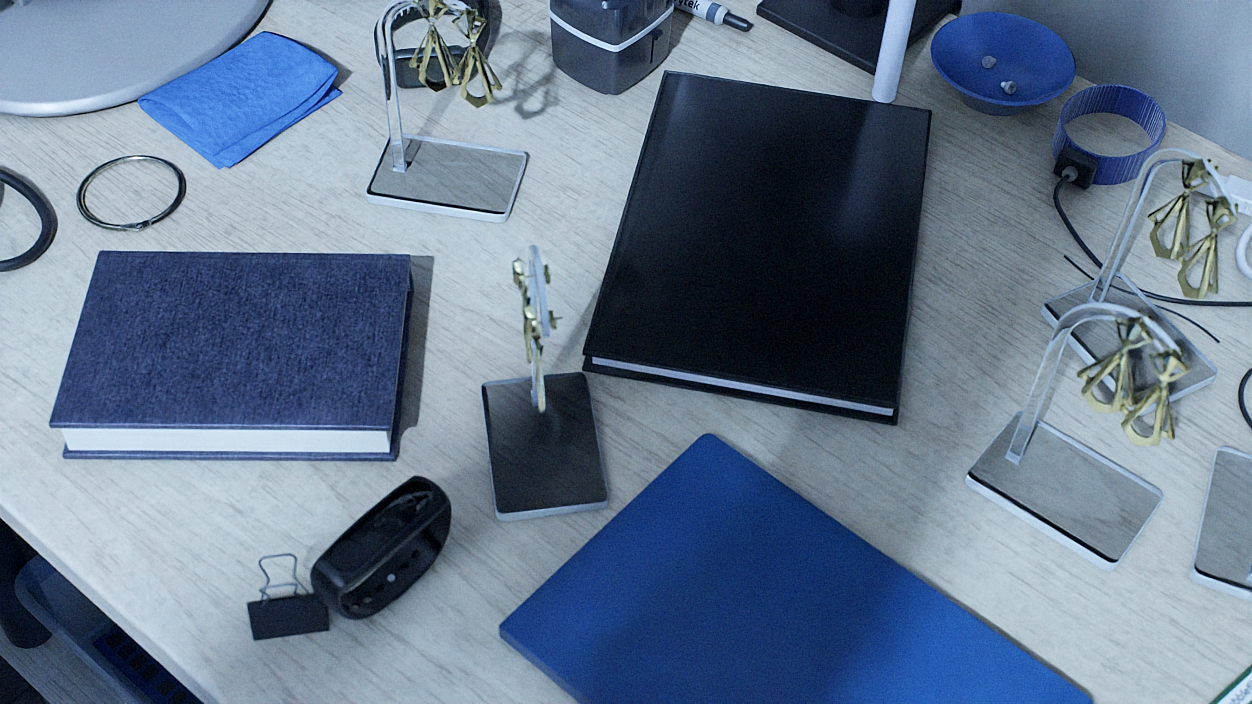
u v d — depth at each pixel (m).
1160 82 0.894
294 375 0.705
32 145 0.839
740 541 0.673
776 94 0.862
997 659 0.639
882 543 0.687
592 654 0.635
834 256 0.781
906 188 0.815
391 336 0.722
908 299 0.764
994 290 0.789
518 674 0.640
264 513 0.688
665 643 0.639
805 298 0.762
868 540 0.688
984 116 0.877
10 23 0.882
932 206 0.828
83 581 0.668
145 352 0.711
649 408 0.733
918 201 0.809
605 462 0.712
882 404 0.720
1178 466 0.720
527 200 0.822
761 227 0.793
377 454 0.706
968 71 0.895
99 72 0.860
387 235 0.802
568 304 0.775
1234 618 0.667
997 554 0.685
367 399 0.697
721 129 0.841
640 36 0.856
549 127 0.860
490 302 0.774
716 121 0.846
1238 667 0.652
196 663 0.639
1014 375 0.752
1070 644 0.657
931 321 0.774
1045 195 0.836
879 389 0.726
